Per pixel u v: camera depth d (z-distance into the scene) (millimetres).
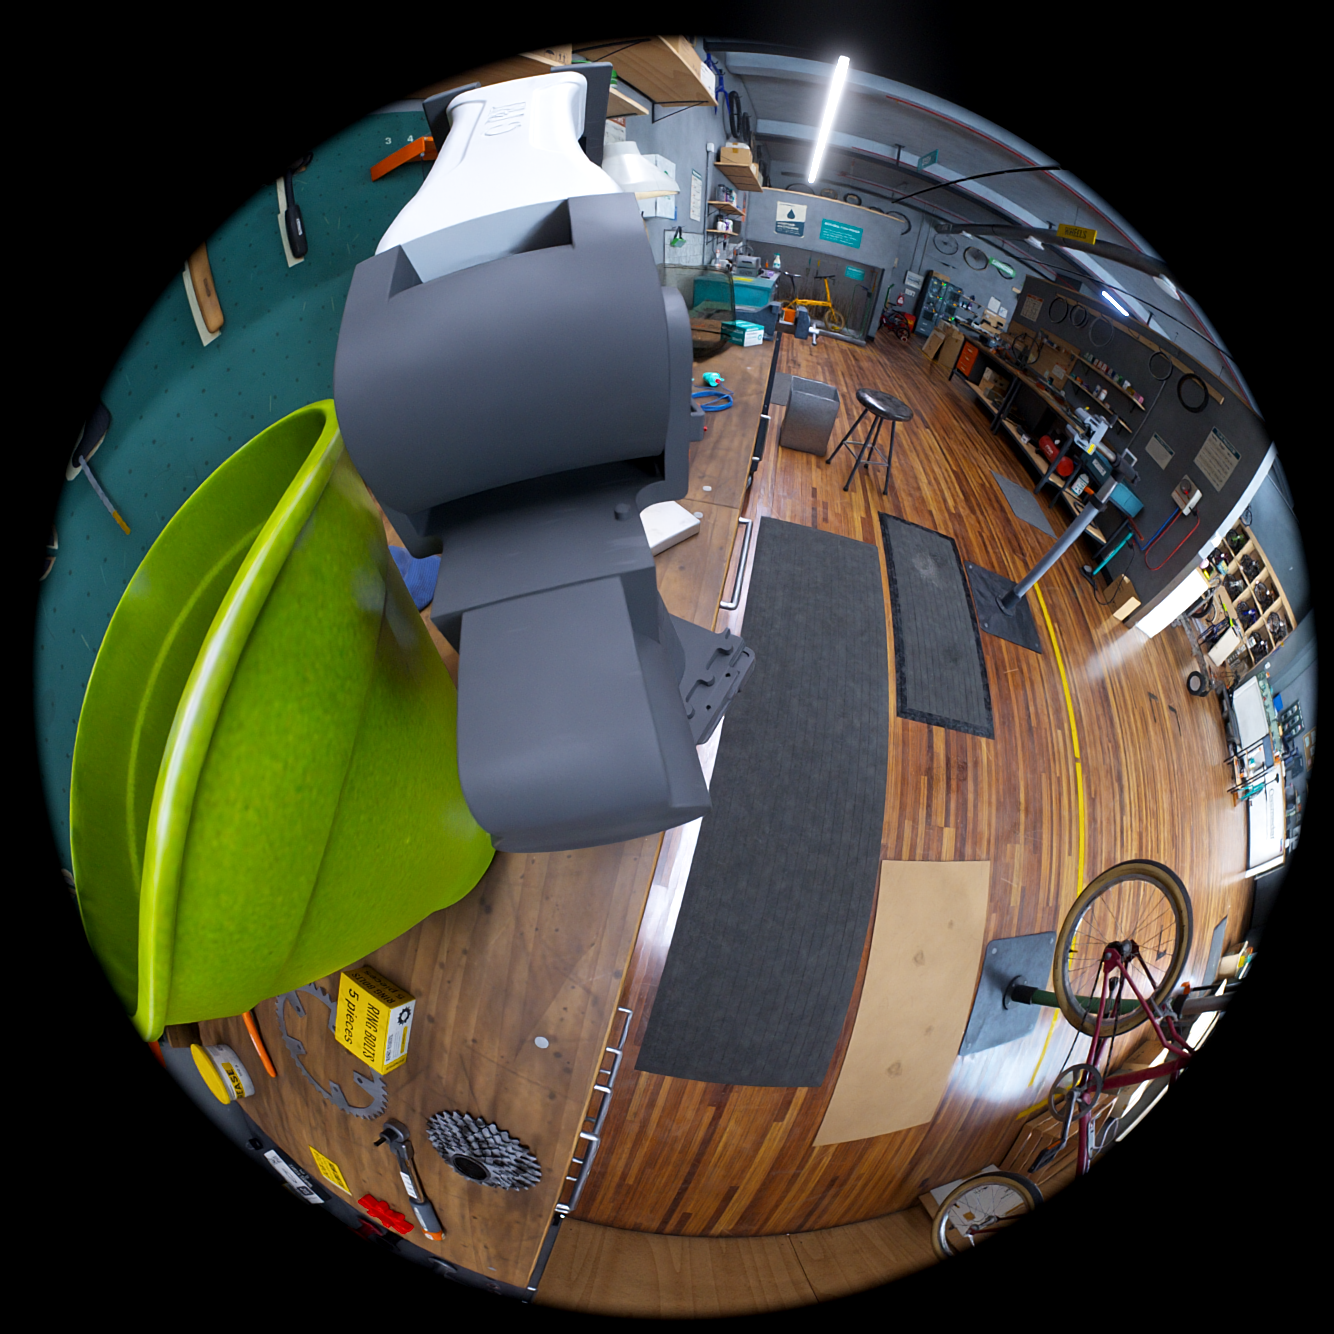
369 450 51
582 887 267
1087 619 1600
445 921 245
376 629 98
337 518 77
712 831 1118
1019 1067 549
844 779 1189
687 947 956
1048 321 1595
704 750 1238
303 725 64
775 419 2266
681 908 1014
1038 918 888
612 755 60
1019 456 2629
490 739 60
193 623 121
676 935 976
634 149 166
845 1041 784
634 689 65
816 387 1868
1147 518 1226
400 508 70
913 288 4732
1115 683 1383
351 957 95
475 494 92
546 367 51
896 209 2905
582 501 88
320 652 70
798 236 2873
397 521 77
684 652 201
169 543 82
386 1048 151
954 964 865
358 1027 154
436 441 56
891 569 1625
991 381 2804
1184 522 817
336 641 77
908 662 1395
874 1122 583
